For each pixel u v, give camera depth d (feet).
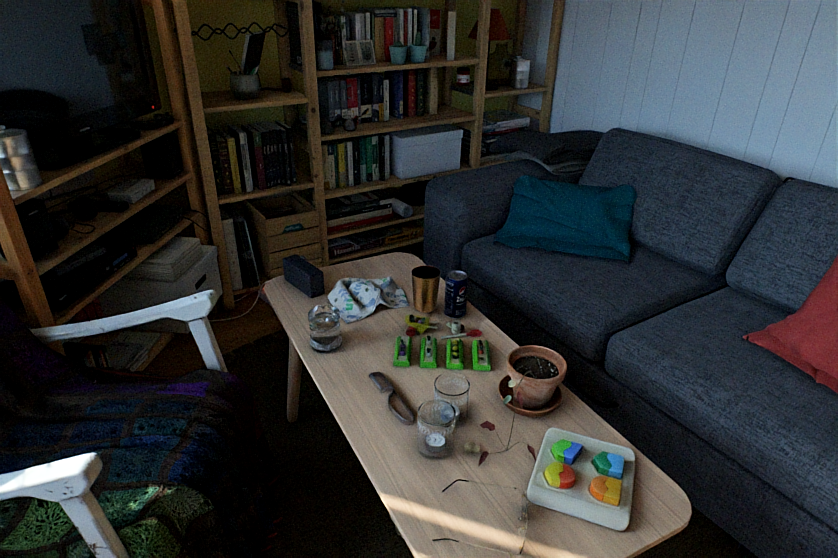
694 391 4.799
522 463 3.636
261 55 7.999
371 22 8.015
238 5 7.581
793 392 4.645
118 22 5.863
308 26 7.158
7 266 4.750
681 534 5.102
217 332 7.741
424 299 5.055
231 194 7.657
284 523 5.127
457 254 7.409
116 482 3.774
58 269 5.512
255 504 4.618
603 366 5.768
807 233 5.611
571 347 5.928
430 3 9.022
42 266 4.905
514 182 7.471
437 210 7.431
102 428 4.078
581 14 8.944
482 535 3.174
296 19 7.582
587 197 7.003
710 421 4.693
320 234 8.505
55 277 5.509
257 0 7.678
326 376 4.360
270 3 7.780
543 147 7.615
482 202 7.193
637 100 8.484
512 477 3.536
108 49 5.776
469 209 7.123
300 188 8.023
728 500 4.807
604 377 5.686
